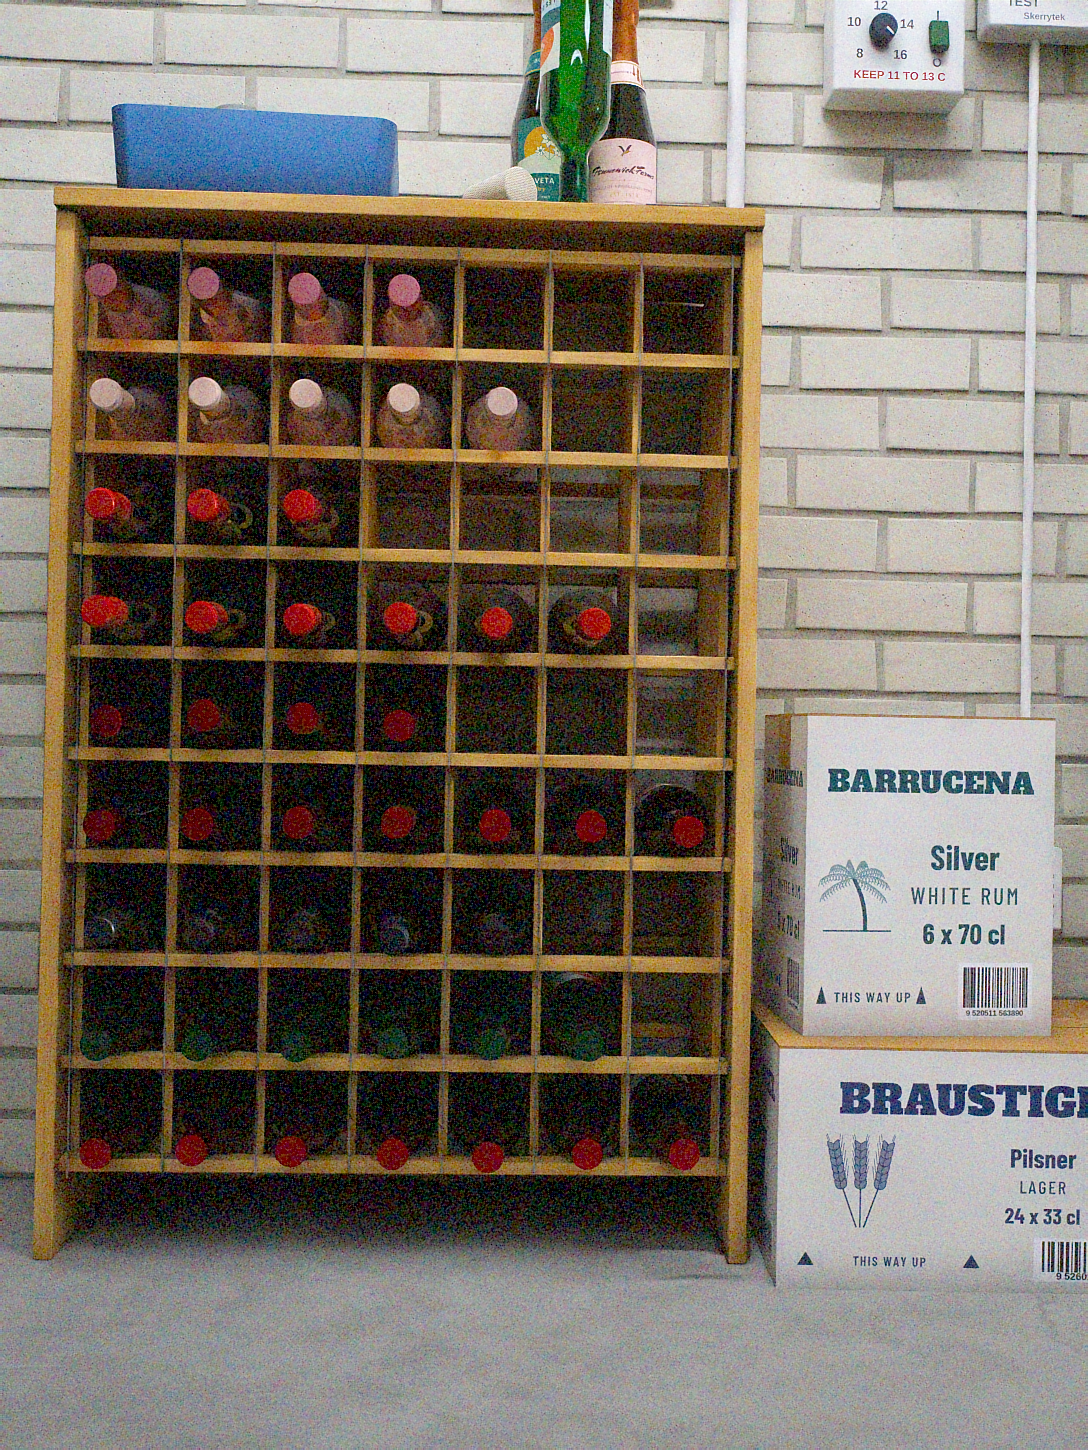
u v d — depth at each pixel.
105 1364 1.194
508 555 1.461
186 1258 1.436
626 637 1.508
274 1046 1.525
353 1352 1.226
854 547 1.725
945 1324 1.307
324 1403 1.132
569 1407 1.132
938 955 1.448
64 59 1.700
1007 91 1.741
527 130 1.587
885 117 1.731
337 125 1.477
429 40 1.714
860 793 1.443
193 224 1.473
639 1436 1.088
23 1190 1.637
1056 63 1.742
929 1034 1.446
